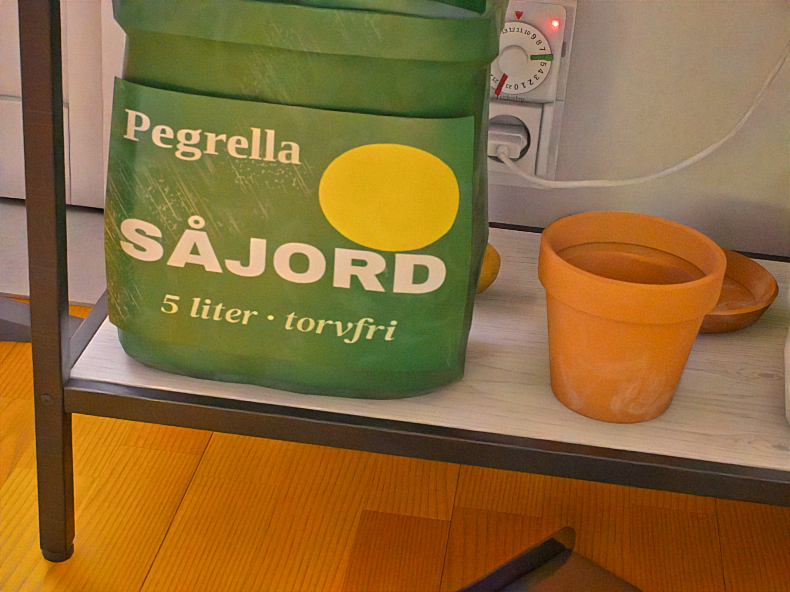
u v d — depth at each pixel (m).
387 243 0.914
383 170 0.896
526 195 1.267
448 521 1.105
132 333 0.974
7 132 1.479
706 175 1.239
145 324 0.965
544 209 1.271
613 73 1.211
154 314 0.960
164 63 0.894
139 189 0.926
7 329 1.296
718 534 1.115
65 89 1.464
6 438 1.163
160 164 0.915
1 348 1.290
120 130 0.920
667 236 1.007
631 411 0.969
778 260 1.232
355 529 1.088
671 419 0.985
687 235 0.995
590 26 1.197
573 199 1.263
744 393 1.024
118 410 0.969
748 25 1.180
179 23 0.877
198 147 0.905
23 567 1.020
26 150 0.894
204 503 1.104
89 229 1.466
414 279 0.925
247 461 1.159
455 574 1.048
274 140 0.896
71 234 1.453
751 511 1.147
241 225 0.920
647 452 0.948
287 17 0.864
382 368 0.954
